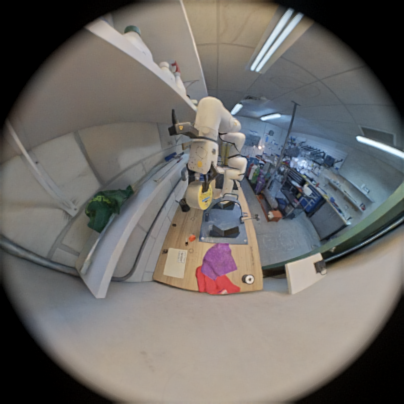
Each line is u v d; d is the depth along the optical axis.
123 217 0.154
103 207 0.106
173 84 0.059
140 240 0.322
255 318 0.088
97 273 0.058
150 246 0.394
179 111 0.200
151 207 0.408
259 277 0.353
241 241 0.523
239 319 0.099
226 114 0.171
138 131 0.216
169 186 0.588
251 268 0.401
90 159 0.090
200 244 0.531
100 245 0.097
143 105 0.094
